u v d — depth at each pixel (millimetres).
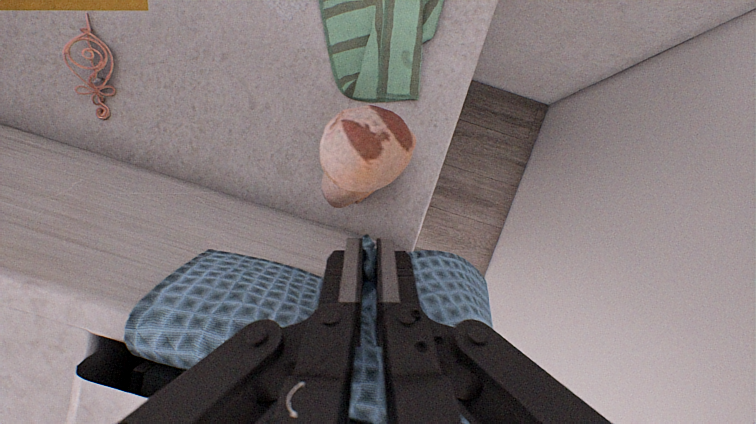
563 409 62
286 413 55
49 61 332
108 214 178
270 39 325
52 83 335
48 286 103
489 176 1149
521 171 1144
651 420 456
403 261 111
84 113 339
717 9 514
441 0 308
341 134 101
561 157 920
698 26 560
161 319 102
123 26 325
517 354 73
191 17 323
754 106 450
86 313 104
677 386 437
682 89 579
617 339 552
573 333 659
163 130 340
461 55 324
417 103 331
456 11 318
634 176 628
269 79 331
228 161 344
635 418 480
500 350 73
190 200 267
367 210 349
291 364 75
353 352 86
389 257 106
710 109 514
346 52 323
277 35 324
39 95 337
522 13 673
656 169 581
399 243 354
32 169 216
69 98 337
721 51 526
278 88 332
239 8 321
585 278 674
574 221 770
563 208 832
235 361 69
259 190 348
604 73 802
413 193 345
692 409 411
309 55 326
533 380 67
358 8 309
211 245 181
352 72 327
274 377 75
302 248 231
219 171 346
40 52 331
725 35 528
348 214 350
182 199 262
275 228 264
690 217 492
